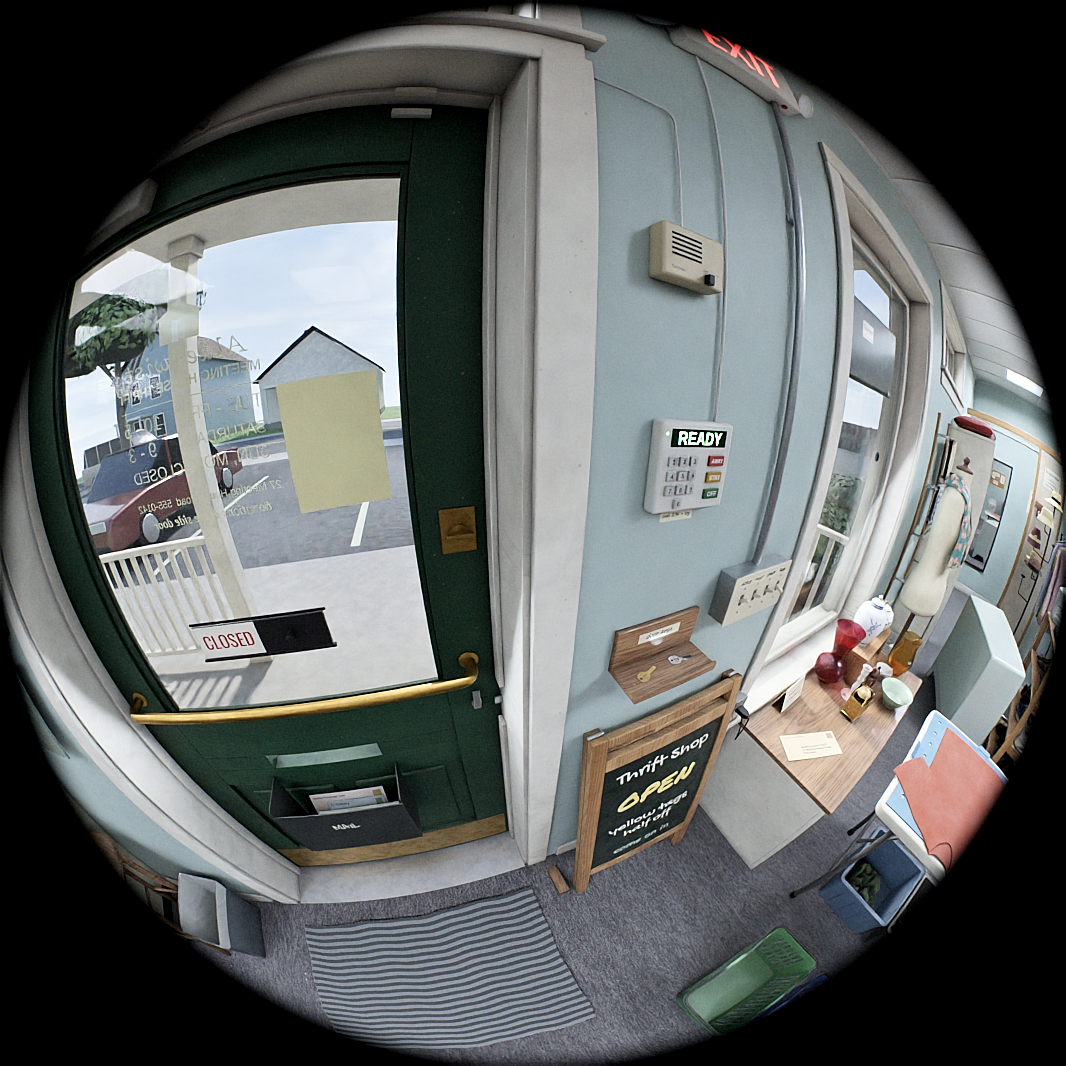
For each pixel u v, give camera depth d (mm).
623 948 688
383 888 869
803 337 494
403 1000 448
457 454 524
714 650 768
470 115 295
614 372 401
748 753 978
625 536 510
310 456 458
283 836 743
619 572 535
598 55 182
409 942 684
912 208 445
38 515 218
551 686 568
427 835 964
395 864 969
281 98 143
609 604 556
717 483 504
